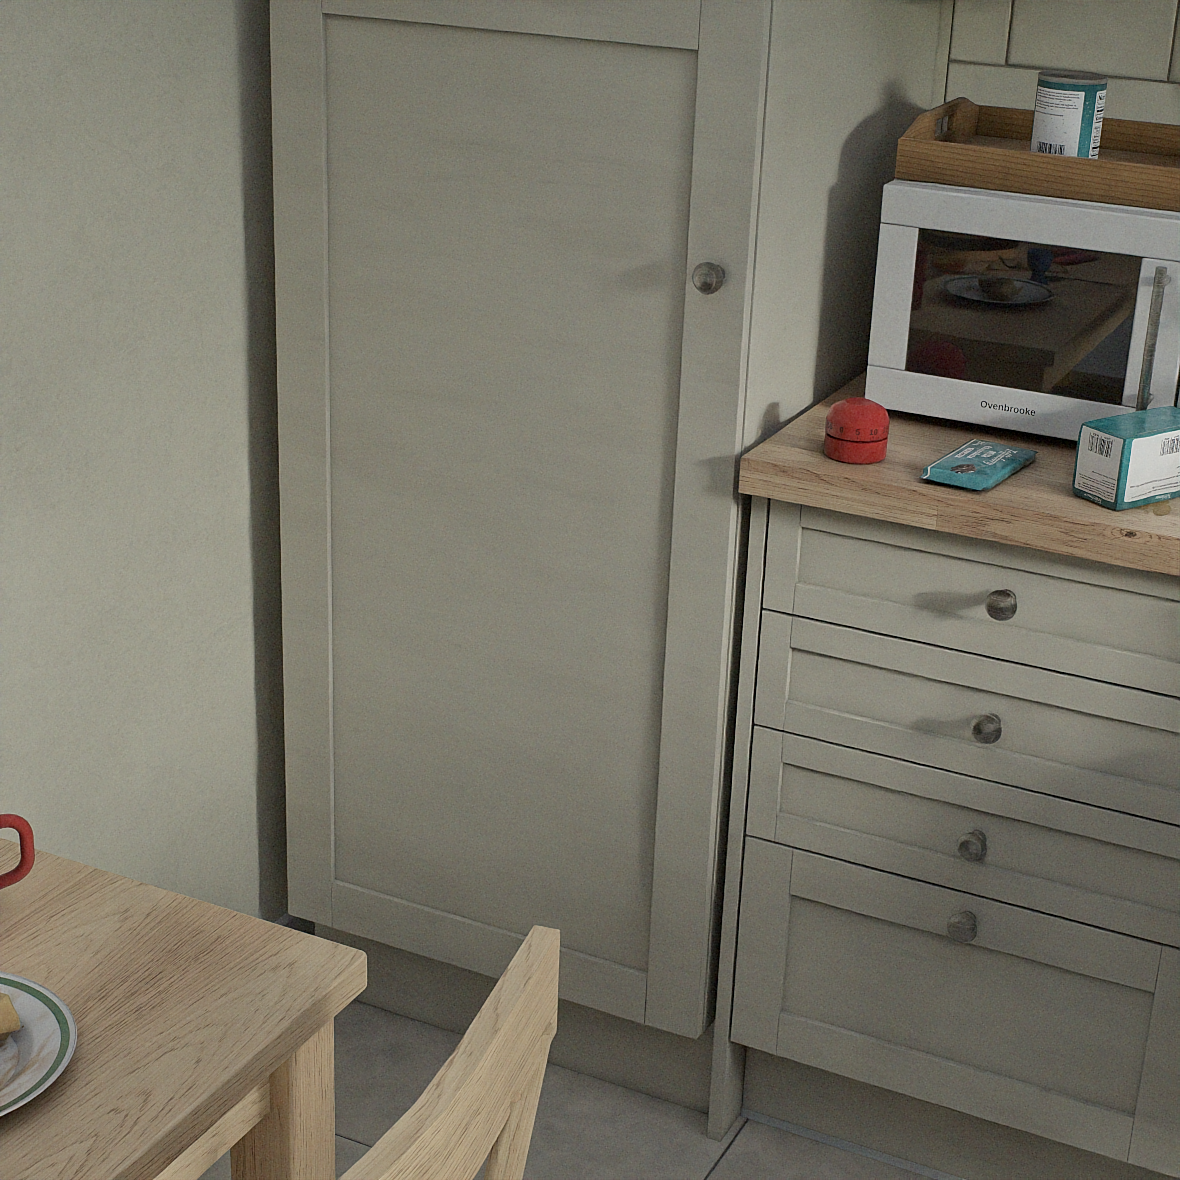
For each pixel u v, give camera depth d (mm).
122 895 1631
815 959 2435
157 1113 1373
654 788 2434
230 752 2654
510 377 2341
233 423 2514
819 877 2386
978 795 2260
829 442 2213
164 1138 1355
